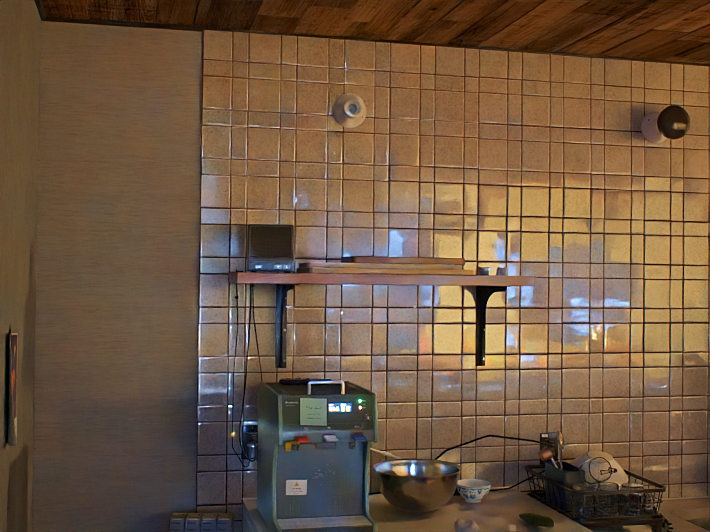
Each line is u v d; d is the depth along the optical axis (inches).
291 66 127.89
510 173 135.00
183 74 124.84
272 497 107.72
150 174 123.65
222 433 124.96
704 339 141.85
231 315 125.49
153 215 123.66
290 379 116.40
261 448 116.85
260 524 112.68
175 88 124.57
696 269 141.71
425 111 132.20
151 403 123.22
